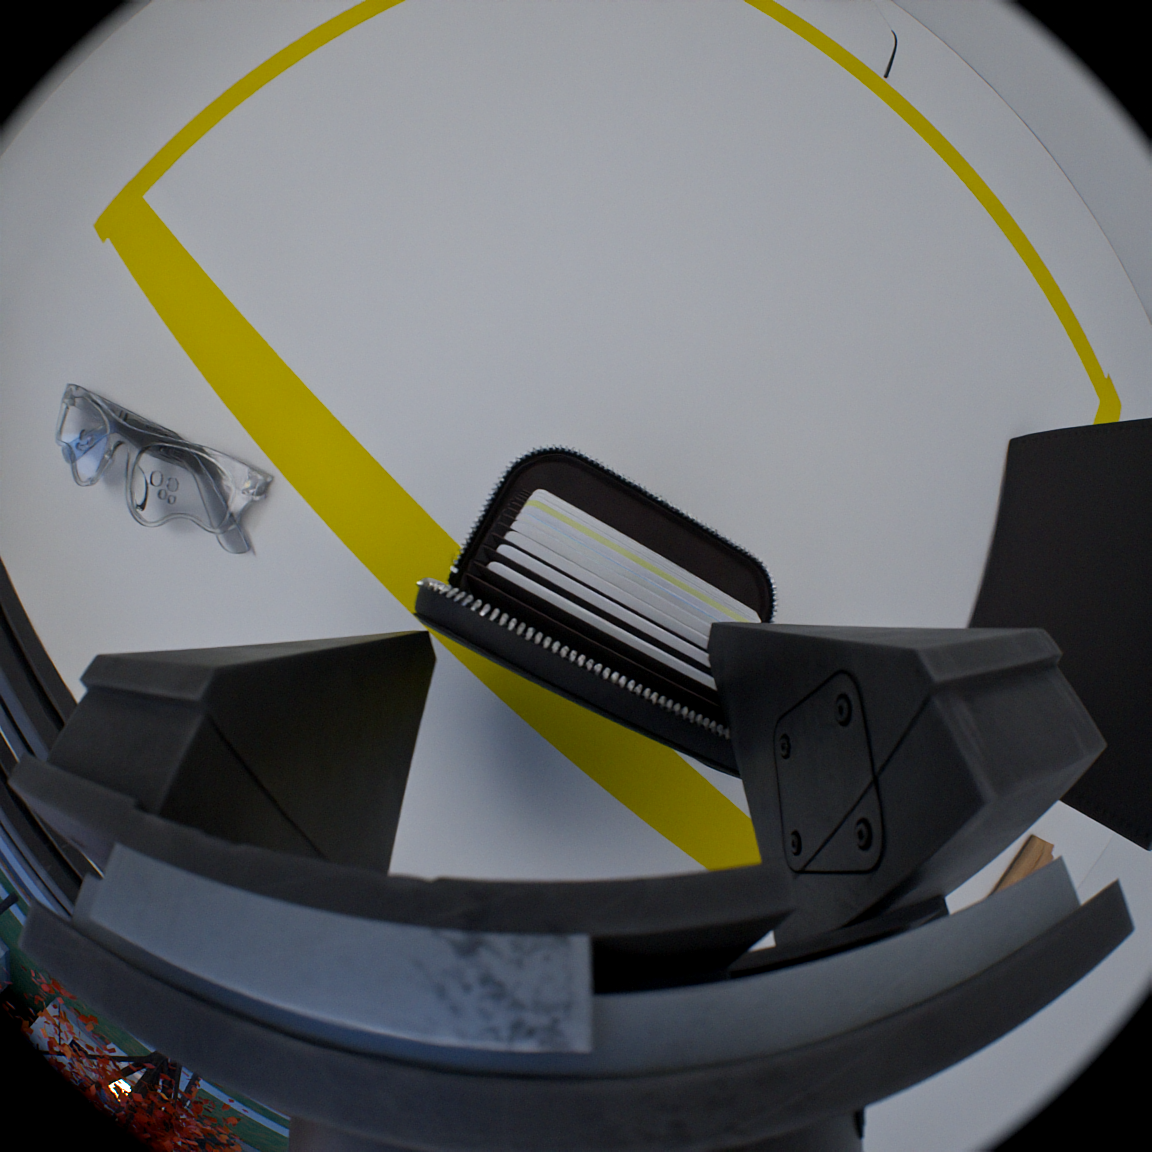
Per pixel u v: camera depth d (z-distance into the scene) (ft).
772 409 0.602
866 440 0.613
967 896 0.717
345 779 0.250
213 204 0.521
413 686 0.389
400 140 0.537
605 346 0.584
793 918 0.225
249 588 0.579
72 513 0.545
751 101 0.559
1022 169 0.592
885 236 0.591
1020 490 0.582
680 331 0.587
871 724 0.178
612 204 0.567
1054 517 0.499
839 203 0.583
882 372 0.608
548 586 0.454
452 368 0.575
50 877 0.461
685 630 0.464
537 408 0.585
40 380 0.514
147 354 0.537
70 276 0.499
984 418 0.625
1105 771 0.302
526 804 0.624
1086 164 0.495
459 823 0.621
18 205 0.436
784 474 0.610
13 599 0.526
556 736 0.618
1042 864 0.667
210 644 0.581
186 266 0.528
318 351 0.561
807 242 0.586
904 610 0.637
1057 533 0.489
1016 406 0.628
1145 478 0.326
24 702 0.448
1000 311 0.613
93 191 0.478
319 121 0.520
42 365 0.512
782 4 0.530
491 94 0.537
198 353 0.546
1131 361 0.651
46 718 0.478
